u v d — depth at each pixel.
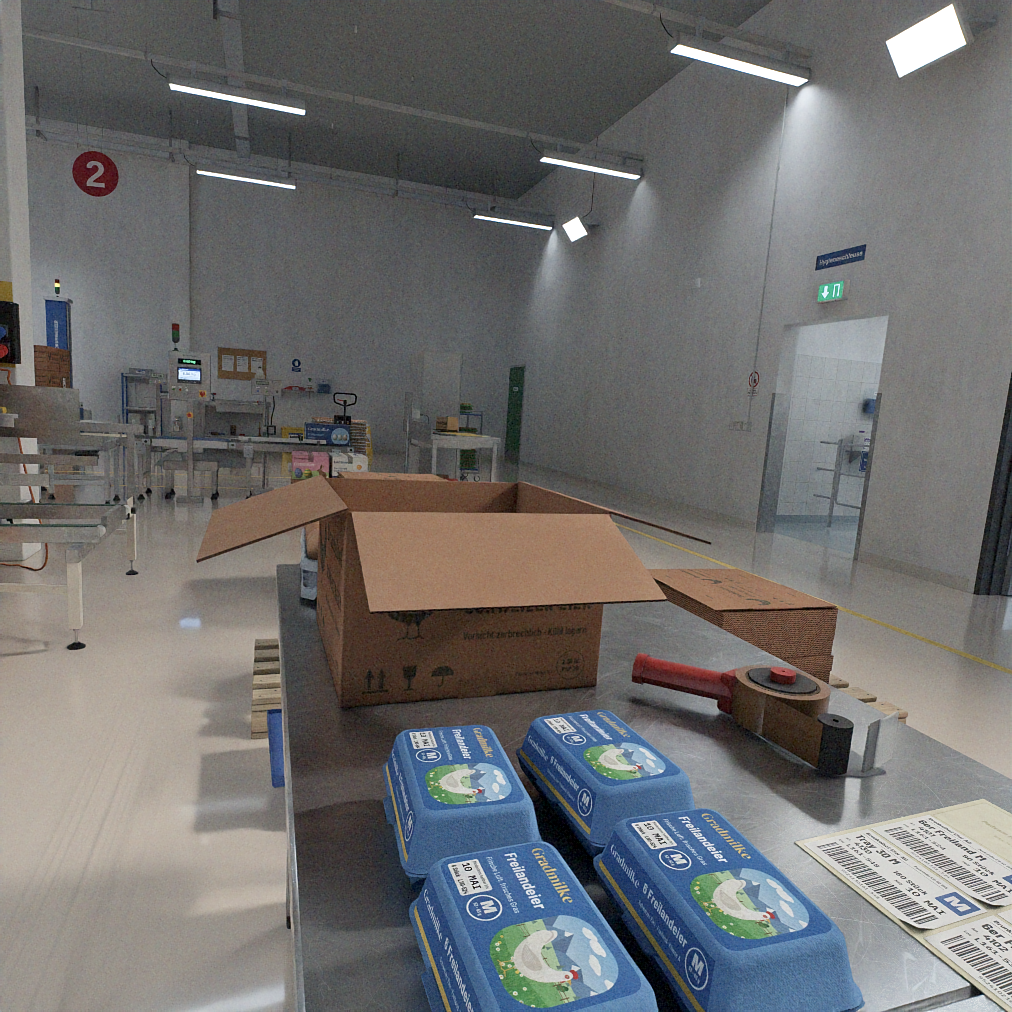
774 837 0.588
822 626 2.672
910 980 0.443
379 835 0.555
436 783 0.508
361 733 0.723
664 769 0.550
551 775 0.576
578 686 0.879
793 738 0.729
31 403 3.982
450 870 0.414
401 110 8.739
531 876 0.413
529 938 0.365
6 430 3.964
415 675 0.800
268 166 11.267
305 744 0.692
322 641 0.977
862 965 0.453
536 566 0.730
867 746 0.701
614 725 0.623
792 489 8.347
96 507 3.567
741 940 0.373
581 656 0.872
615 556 0.776
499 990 0.331
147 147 10.712
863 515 6.170
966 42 5.092
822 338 8.126
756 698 0.772
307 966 0.423
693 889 0.411
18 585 2.878
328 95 8.444
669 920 0.402
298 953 0.435
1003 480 5.041
